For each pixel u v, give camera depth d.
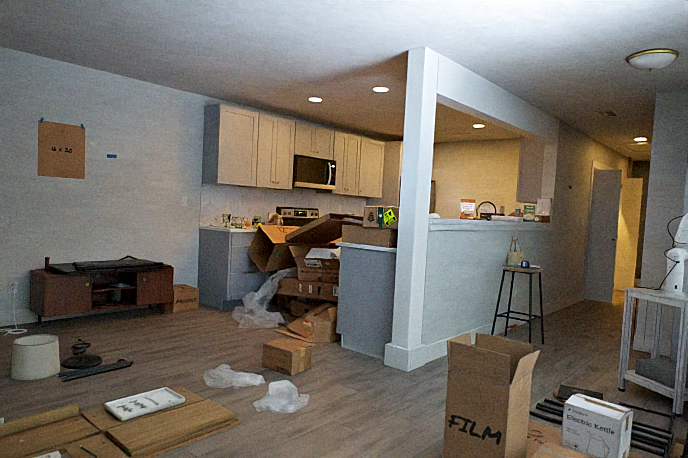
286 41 3.588
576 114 5.537
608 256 7.126
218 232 5.414
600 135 6.801
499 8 2.825
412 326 3.668
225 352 3.839
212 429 2.507
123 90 4.895
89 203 4.726
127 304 4.722
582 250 7.103
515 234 5.094
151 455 2.236
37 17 3.366
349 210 7.718
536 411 2.993
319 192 7.056
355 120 6.645
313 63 4.104
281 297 5.659
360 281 4.028
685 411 3.120
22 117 4.249
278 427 2.594
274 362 3.464
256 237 5.387
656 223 4.471
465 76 4.014
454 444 2.210
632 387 3.524
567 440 2.456
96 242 4.803
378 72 4.269
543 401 3.163
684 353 2.997
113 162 4.871
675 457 2.441
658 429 2.803
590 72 3.947
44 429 2.359
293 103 5.753
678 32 3.037
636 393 3.403
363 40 3.480
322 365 3.648
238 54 3.964
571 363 4.035
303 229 4.984
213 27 3.379
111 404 2.645
